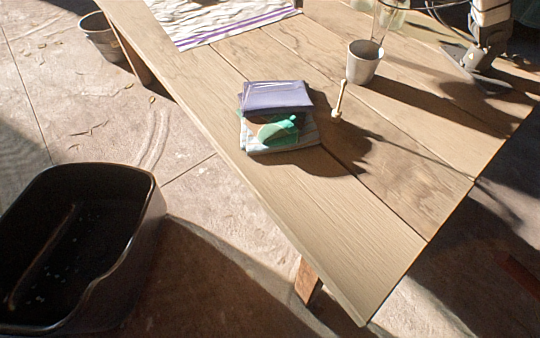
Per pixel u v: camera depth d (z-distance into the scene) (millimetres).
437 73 708
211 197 1295
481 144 562
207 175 1370
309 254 417
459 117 609
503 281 1100
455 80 692
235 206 1269
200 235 1181
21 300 1011
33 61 1909
